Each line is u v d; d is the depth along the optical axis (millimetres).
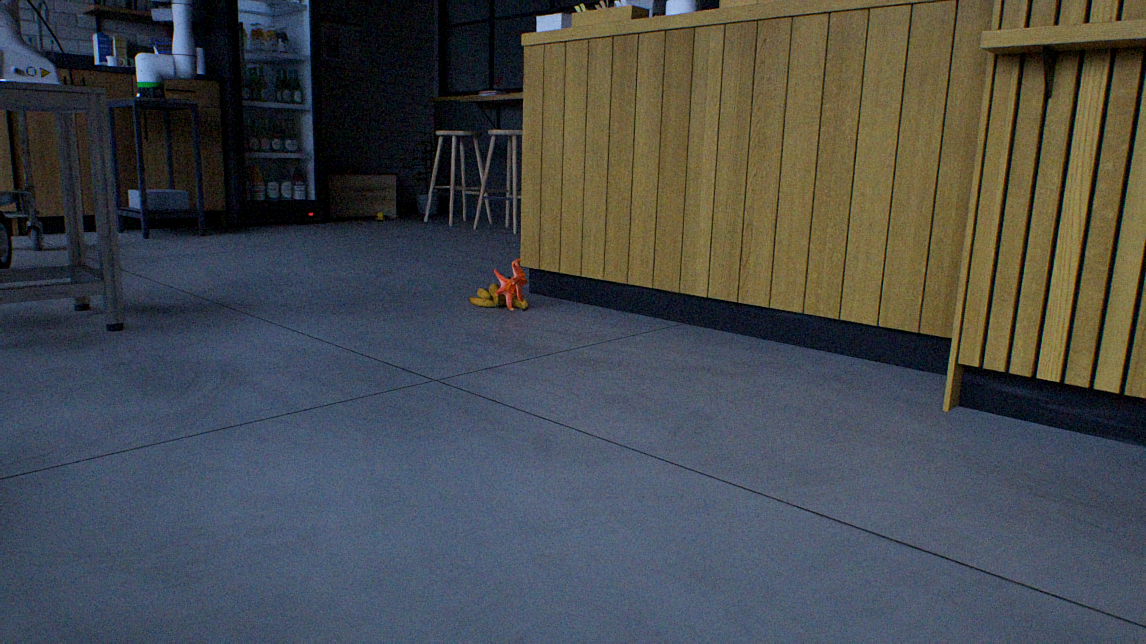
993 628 827
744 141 2103
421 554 953
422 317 2348
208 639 772
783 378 1788
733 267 2177
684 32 2191
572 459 1270
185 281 2866
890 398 1655
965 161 1726
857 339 1992
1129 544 1023
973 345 1522
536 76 2613
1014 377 1530
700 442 1363
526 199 2722
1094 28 1237
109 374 1665
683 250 2288
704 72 2162
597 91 2438
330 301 2559
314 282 2923
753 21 2040
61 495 1080
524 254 2764
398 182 6463
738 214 2145
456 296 2715
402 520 1040
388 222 5587
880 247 1884
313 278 3015
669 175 2289
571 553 966
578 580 904
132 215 4245
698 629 815
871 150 1869
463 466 1228
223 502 1076
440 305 2544
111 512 1035
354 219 5763
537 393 1621
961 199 1742
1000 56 1424
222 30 4719
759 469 1249
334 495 1110
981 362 1532
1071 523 1082
